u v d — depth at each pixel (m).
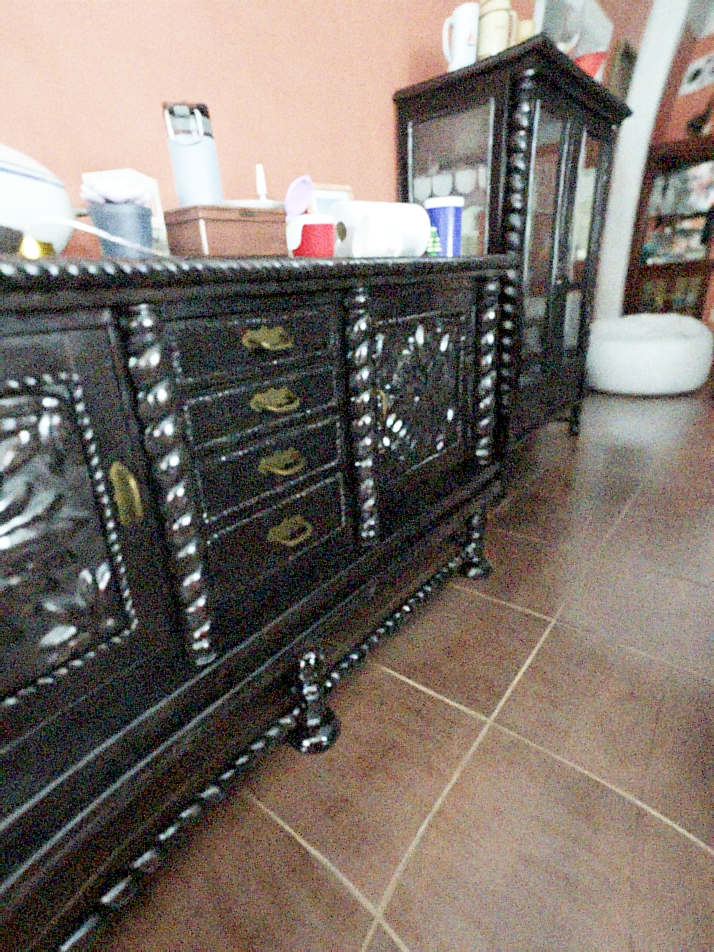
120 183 0.798
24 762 0.672
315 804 0.976
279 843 0.918
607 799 0.971
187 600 0.773
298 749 1.071
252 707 1.202
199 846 0.925
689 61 5.130
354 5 1.740
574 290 2.659
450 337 1.339
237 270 0.697
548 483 2.349
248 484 0.877
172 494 0.714
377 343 1.090
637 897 0.856
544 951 0.799
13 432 0.586
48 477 0.632
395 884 0.856
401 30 1.937
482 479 1.532
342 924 0.818
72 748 0.687
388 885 0.854
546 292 2.249
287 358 0.898
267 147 1.549
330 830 0.932
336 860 0.888
